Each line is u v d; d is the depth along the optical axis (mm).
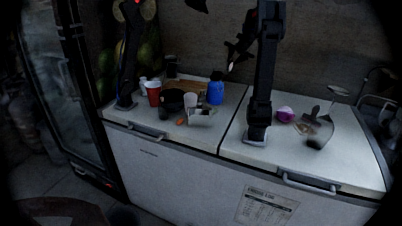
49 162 1624
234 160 661
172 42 1265
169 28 1222
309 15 868
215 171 717
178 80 1150
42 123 1456
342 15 802
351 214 550
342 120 787
